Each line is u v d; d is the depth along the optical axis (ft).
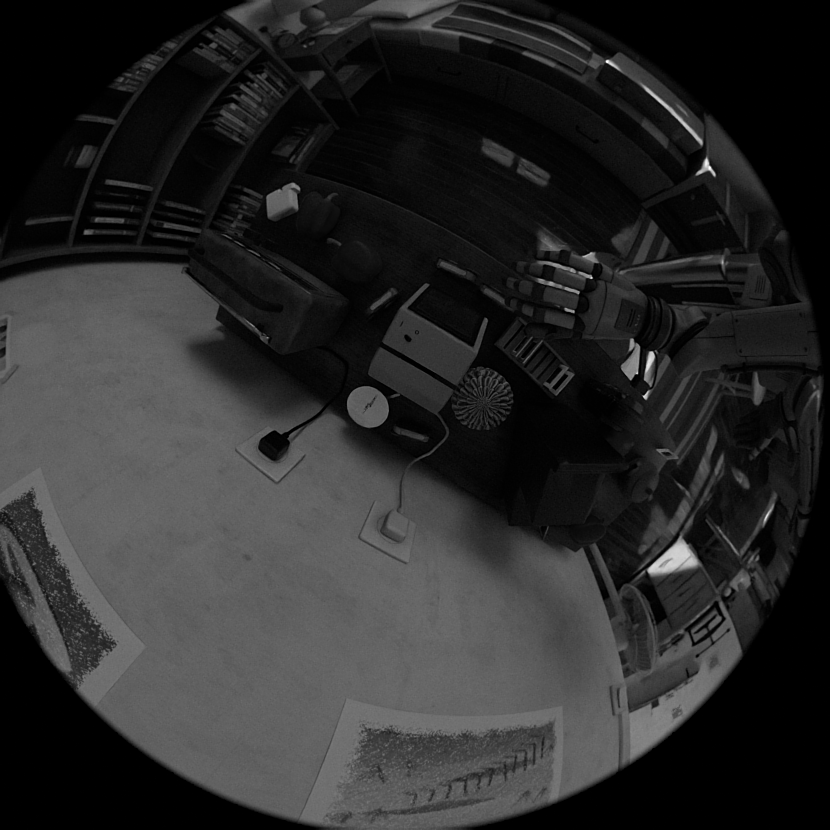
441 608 0.928
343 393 1.726
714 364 0.404
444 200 3.154
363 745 0.276
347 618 0.718
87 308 0.875
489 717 0.442
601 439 0.935
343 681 0.491
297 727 0.277
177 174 1.796
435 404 1.200
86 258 1.128
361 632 0.690
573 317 0.673
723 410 2.648
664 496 3.718
